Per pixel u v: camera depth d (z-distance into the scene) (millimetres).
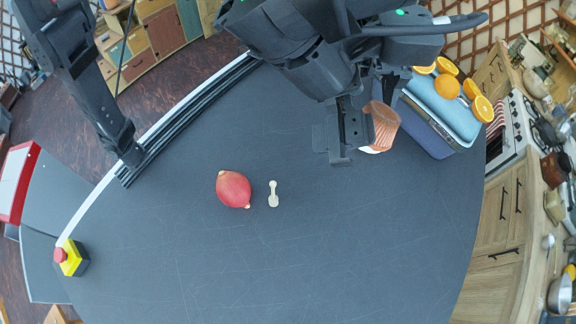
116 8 1319
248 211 444
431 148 507
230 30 111
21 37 1545
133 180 458
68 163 1433
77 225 384
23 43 1533
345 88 171
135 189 450
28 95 2019
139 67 1888
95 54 201
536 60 1010
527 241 435
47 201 695
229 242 410
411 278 378
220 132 539
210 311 338
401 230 432
